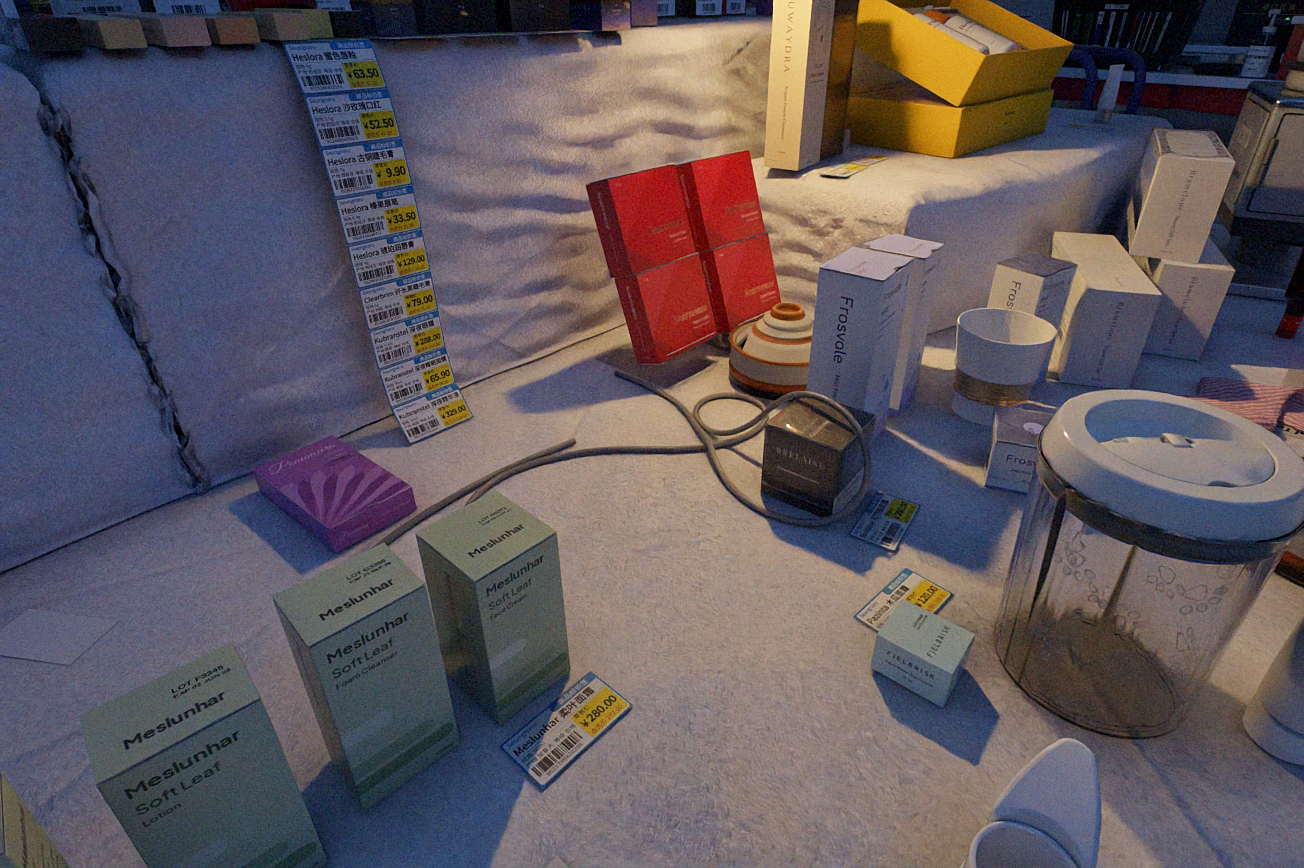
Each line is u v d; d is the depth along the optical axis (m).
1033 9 4.290
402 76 0.638
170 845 0.301
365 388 0.712
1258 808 0.393
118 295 0.540
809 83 0.869
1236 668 0.474
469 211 0.736
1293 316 0.910
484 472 0.656
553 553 0.412
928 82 0.971
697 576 0.542
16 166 0.477
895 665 0.453
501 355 0.821
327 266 0.644
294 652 0.363
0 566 0.542
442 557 0.392
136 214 0.532
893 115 1.016
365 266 0.637
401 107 0.646
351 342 0.686
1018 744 0.424
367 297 0.646
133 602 0.516
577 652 0.479
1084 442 0.386
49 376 0.525
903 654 0.445
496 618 0.395
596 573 0.543
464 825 0.381
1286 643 0.413
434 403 0.715
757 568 0.549
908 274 0.640
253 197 0.584
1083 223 1.071
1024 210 0.921
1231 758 0.419
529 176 0.771
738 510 0.610
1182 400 0.427
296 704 0.444
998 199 0.889
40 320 0.511
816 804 0.392
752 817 0.385
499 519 0.417
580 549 0.566
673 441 0.703
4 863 0.217
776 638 0.490
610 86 0.808
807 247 0.927
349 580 0.361
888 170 0.917
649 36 0.834
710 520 0.599
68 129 0.491
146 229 0.539
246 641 0.487
